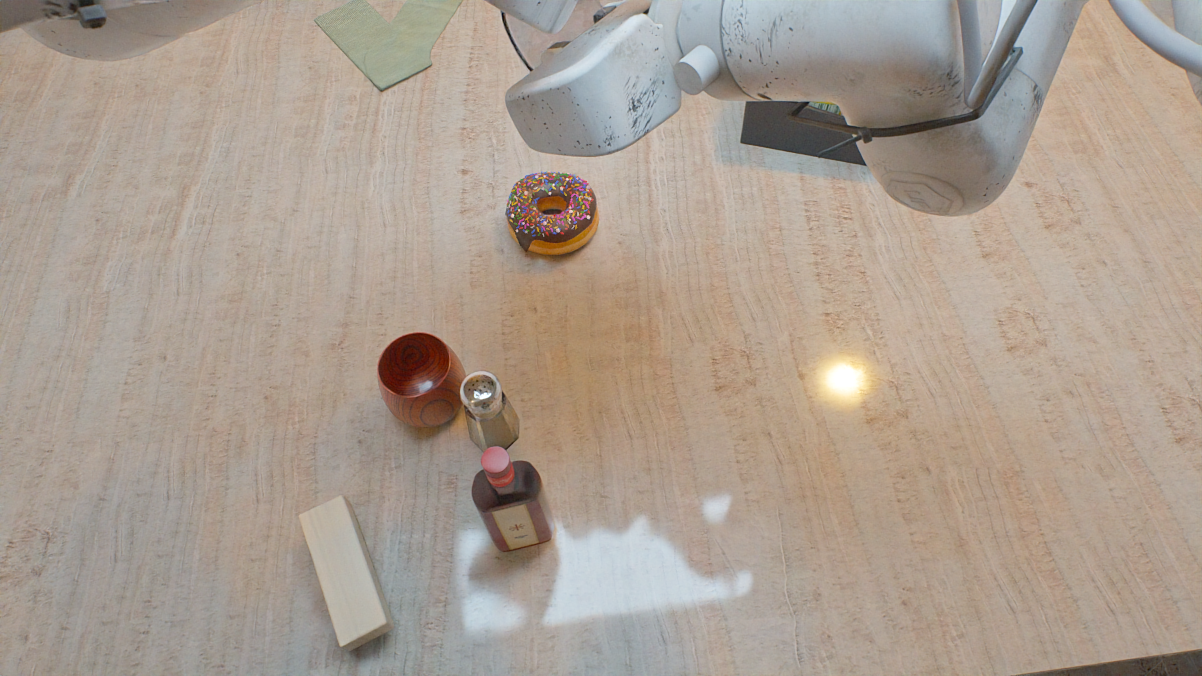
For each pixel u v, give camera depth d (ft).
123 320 2.671
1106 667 1.868
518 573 2.182
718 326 2.573
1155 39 0.713
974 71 1.016
